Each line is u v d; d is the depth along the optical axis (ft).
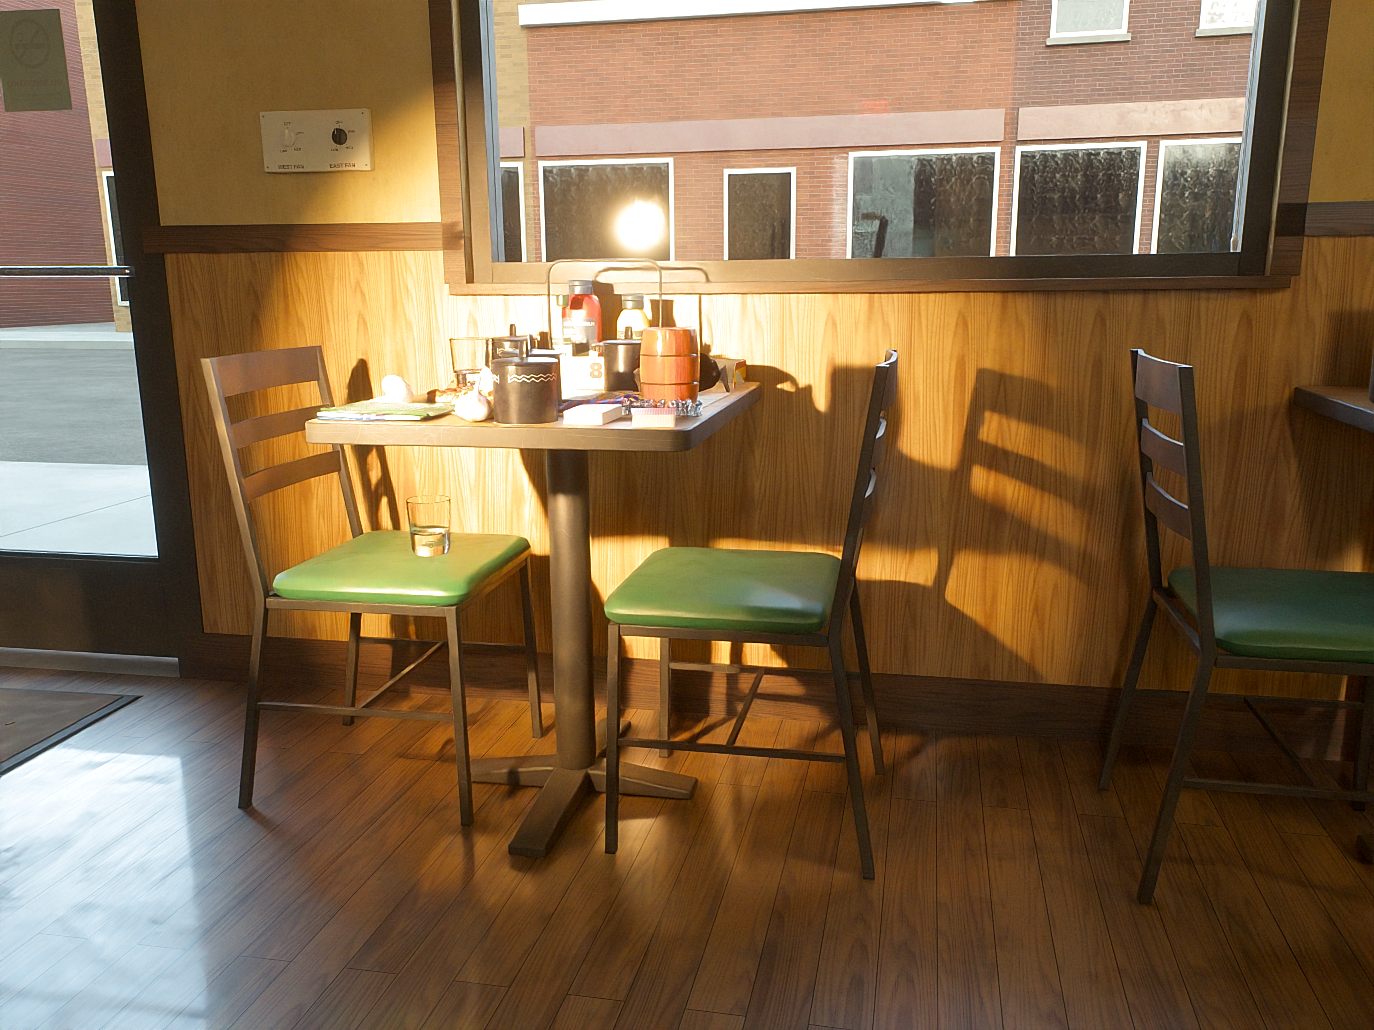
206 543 9.049
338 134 7.999
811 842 6.544
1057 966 5.376
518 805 7.033
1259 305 7.144
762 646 8.281
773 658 8.283
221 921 5.818
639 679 8.513
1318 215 6.956
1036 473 7.629
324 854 6.470
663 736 7.661
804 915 5.805
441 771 7.527
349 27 7.949
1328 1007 5.086
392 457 8.566
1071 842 6.529
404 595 6.553
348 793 7.225
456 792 7.219
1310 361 7.152
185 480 8.945
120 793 7.274
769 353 7.825
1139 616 7.689
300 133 8.107
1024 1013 5.040
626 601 6.160
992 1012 5.047
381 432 5.682
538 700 7.981
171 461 8.935
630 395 5.937
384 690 7.110
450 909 5.893
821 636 5.960
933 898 5.955
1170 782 5.758
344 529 8.775
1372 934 5.637
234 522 8.958
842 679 5.970
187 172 8.421
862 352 7.696
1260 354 7.201
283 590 6.698
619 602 6.164
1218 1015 5.029
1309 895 5.981
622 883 6.123
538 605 8.576
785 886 6.079
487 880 6.169
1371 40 6.736
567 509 6.771
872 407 5.666
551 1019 5.021
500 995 5.190
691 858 6.376
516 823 6.803
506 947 5.556
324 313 8.434
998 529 7.758
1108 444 7.497
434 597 6.521
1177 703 7.739
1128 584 7.659
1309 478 7.295
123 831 6.776
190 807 7.067
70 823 6.887
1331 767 7.500
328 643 8.992
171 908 5.945
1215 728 7.723
